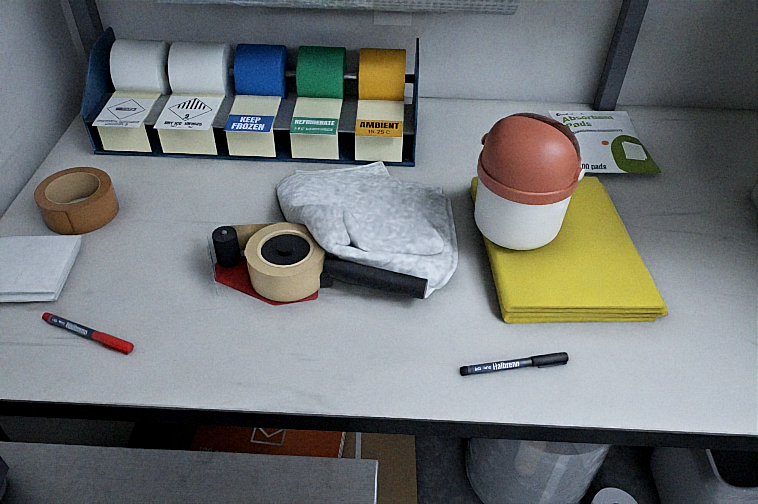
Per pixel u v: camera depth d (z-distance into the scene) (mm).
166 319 822
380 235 902
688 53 1181
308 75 1080
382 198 964
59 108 1179
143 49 1088
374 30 1177
